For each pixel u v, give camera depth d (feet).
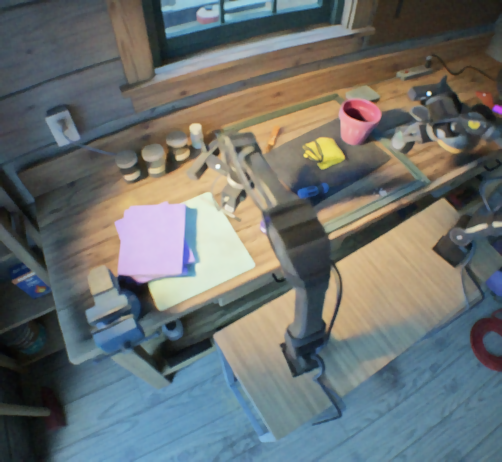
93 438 4.799
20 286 3.987
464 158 4.044
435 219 3.668
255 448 4.803
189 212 3.503
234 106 4.089
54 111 3.072
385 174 3.848
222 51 3.651
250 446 4.818
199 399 5.193
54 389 5.173
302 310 2.122
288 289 5.473
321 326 2.364
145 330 2.893
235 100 4.024
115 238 3.342
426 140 2.870
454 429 4.882
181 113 3.798
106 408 5.058
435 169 3.916
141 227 3.253
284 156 3.951
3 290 4.383
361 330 2.990
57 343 5.221
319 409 2.626
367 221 3.494
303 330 2.288
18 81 2.733
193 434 4.899
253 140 2.380
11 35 2.435
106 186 3.708
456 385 5.260
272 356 2.867
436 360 5.507
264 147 4.011
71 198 3.616
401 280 3.259
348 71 4.517
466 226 3.016
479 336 5.678
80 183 3.734
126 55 3.027
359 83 4.816
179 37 3.443
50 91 2.961
